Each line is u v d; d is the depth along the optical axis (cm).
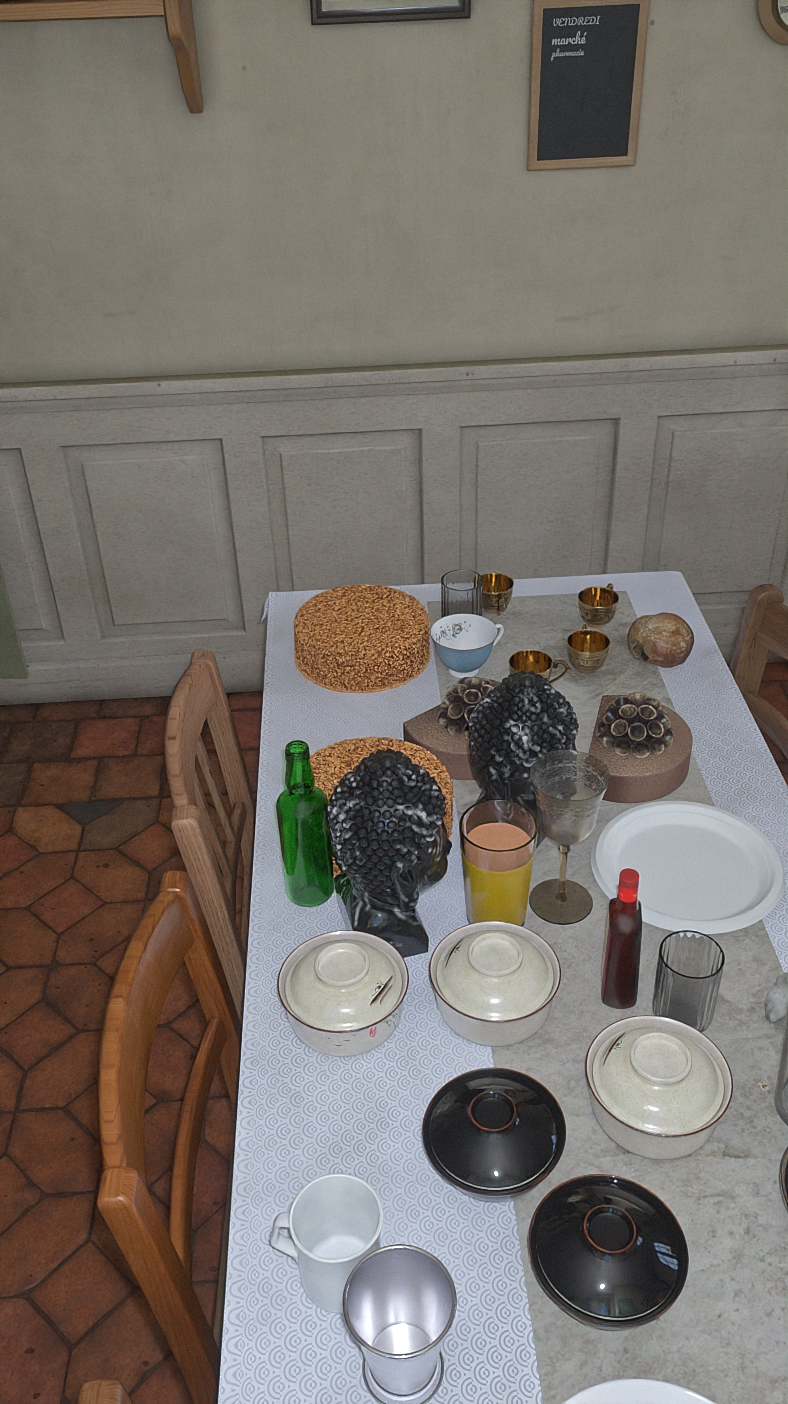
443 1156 110.3
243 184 245.0
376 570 296.7
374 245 253.2
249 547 290.9
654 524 293.9
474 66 234.7
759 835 149.2
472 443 278.9
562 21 230.4
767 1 228.9
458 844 152.7
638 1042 115.4
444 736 163.0
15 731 304.6
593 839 152.5
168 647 306.6
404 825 125.6
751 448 282.6
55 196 244.7
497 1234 110.5
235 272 255.0
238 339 263.4
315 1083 124.3
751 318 266.4
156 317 259.7
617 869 147.8
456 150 243.2
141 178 243.4
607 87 237.4
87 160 241.0
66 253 251.2
